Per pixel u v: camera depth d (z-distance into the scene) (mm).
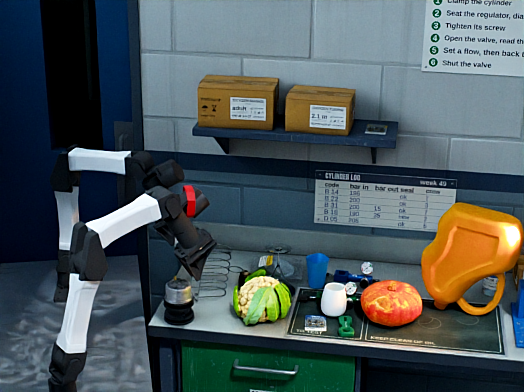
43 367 2579
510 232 2699
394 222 3170
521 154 3013
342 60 3005
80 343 2377
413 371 3378
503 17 2858
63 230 2907
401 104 3022
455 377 3361
